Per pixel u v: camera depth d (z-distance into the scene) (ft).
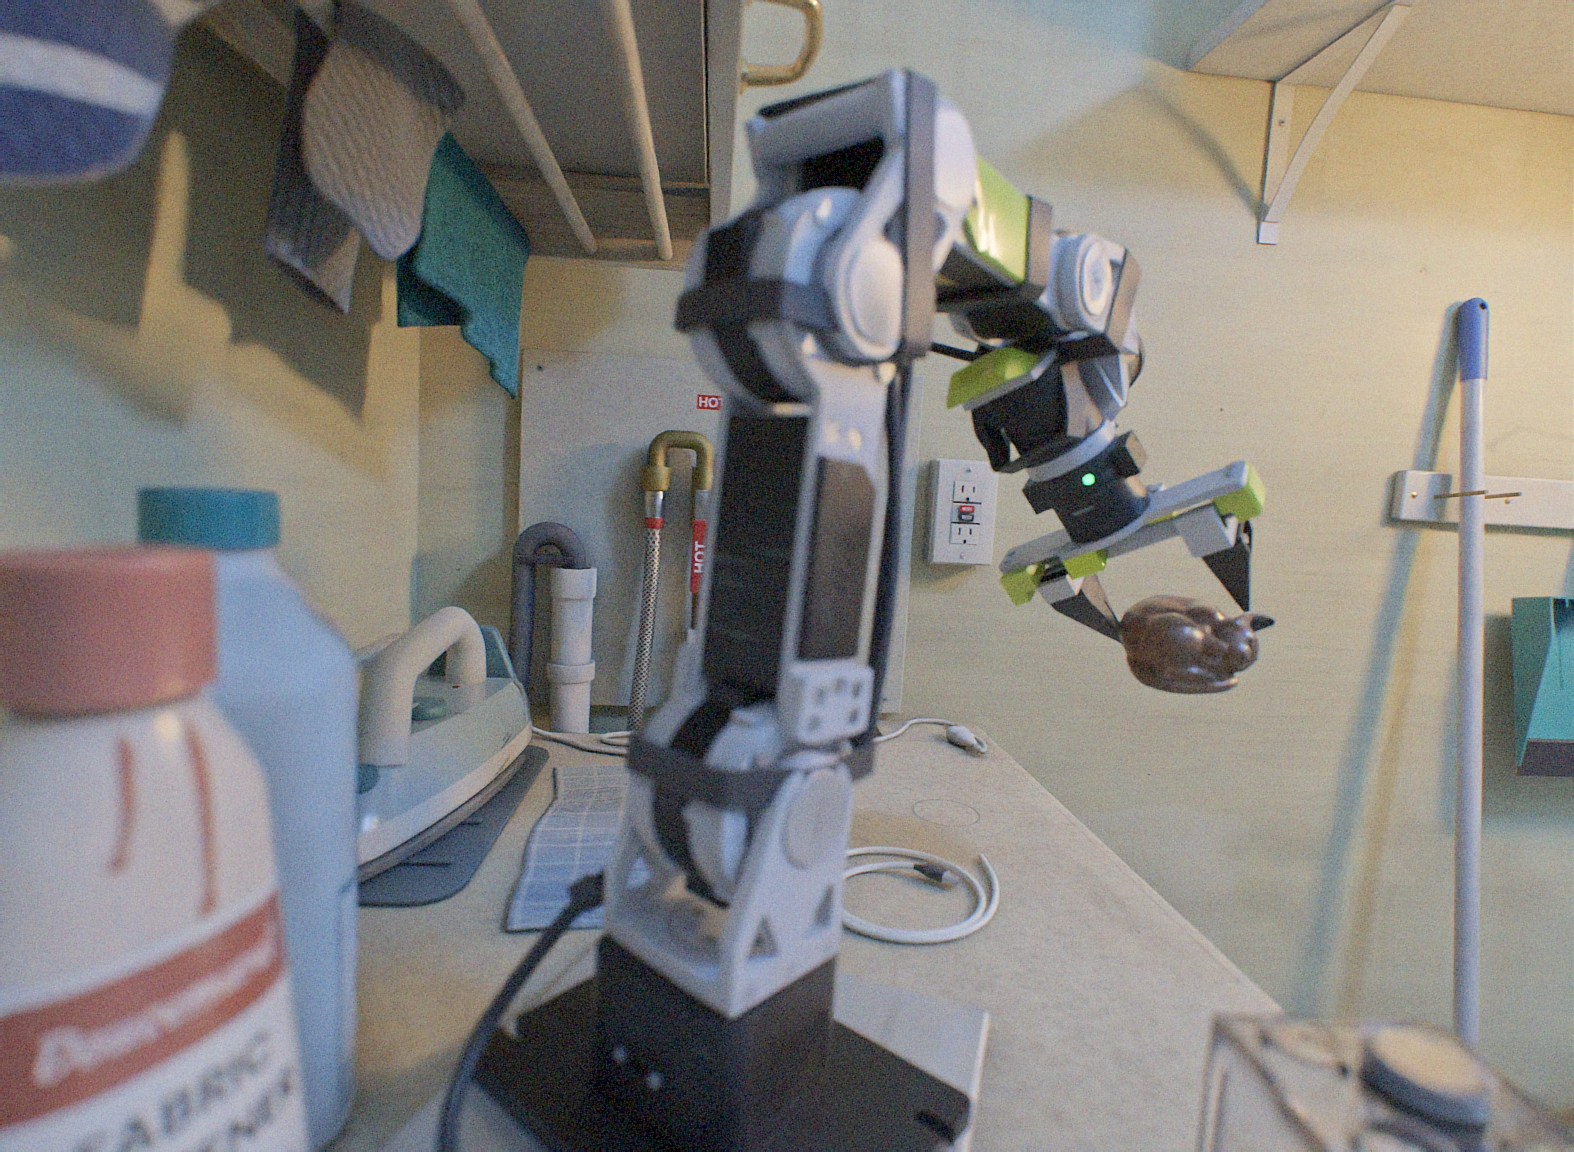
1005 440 1.780
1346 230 3.127
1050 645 3.189
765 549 1.046
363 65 1.273
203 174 1.625
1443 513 3.237
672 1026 0.966
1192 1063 1.310
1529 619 3.208
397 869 1.762
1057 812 2.324
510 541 2.943
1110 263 1.526
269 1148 0.755
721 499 1.105
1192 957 1.617
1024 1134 1.145
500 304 2.208
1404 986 3.515
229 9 1.442
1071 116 2.978
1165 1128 1.170
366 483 2.459
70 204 1.298
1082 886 1.888
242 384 1.792
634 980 1.007
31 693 0.603
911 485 3.017
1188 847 3.342
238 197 1.745
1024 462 1.647
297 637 0.997
